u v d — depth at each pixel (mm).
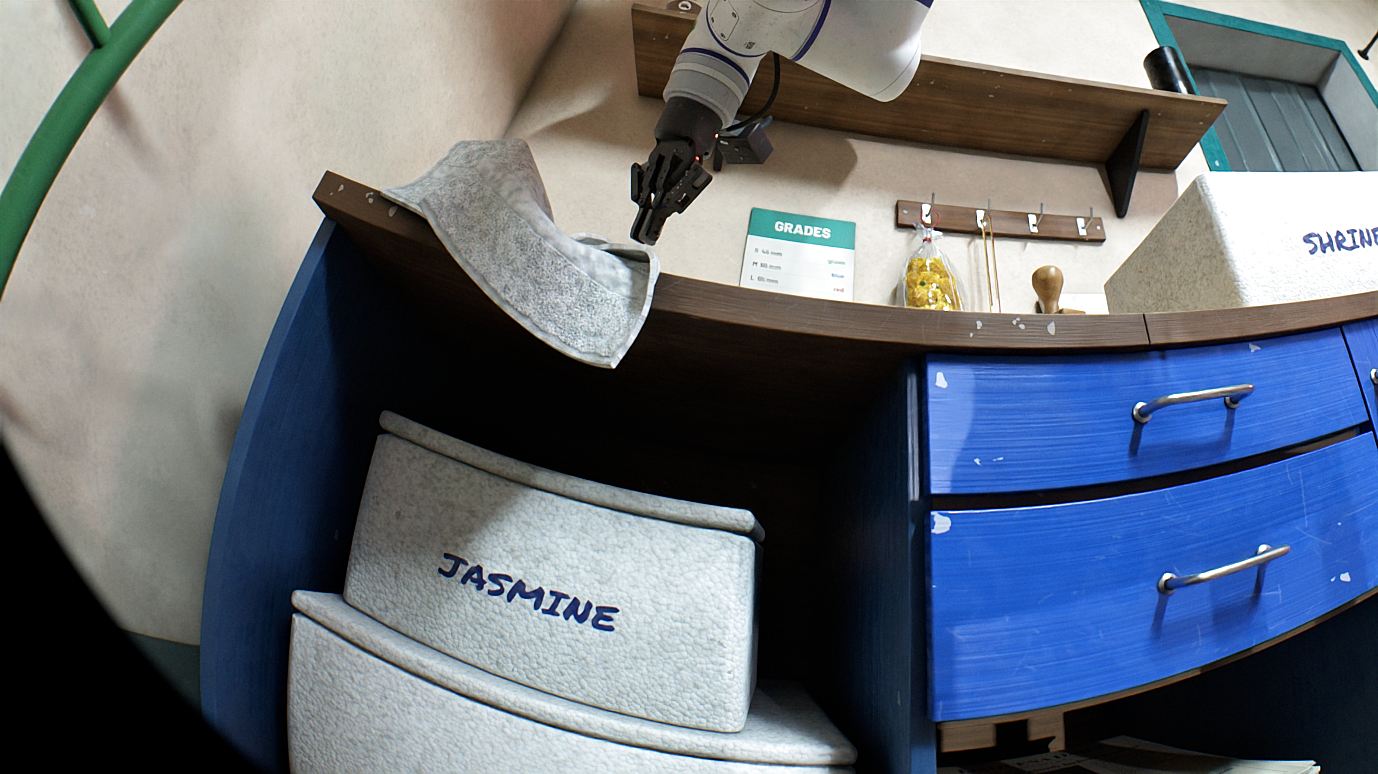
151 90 266
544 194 492
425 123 821
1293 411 423
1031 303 1154
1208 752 298
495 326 474
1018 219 1295
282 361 266
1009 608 282
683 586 317
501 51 1094
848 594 450
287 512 205
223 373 301
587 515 344
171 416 196
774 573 656
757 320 416
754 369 477
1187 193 778
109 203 194
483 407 635
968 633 264
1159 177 1496
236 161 389
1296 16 2370
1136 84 1768
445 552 271
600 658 247
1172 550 321
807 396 528
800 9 661
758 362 464
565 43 1385
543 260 376
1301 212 723
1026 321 461
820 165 1313
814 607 619
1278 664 323
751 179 1242
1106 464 379
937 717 210
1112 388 433
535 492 347
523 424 722
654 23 1196
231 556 116
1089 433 399
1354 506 339
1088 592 293
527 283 361
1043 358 448
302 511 224
